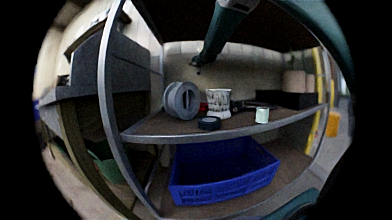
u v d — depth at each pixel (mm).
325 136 566
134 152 786
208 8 326
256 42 634
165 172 823
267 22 346
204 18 407
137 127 289
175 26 469
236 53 814
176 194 324
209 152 727
